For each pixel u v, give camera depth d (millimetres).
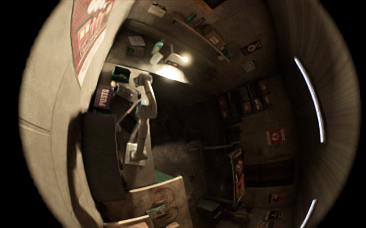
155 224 460
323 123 457
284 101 2106
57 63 62
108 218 206
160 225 478
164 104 2018
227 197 2543
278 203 1519
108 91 528
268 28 913
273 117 2351
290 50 833
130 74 763
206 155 2434
